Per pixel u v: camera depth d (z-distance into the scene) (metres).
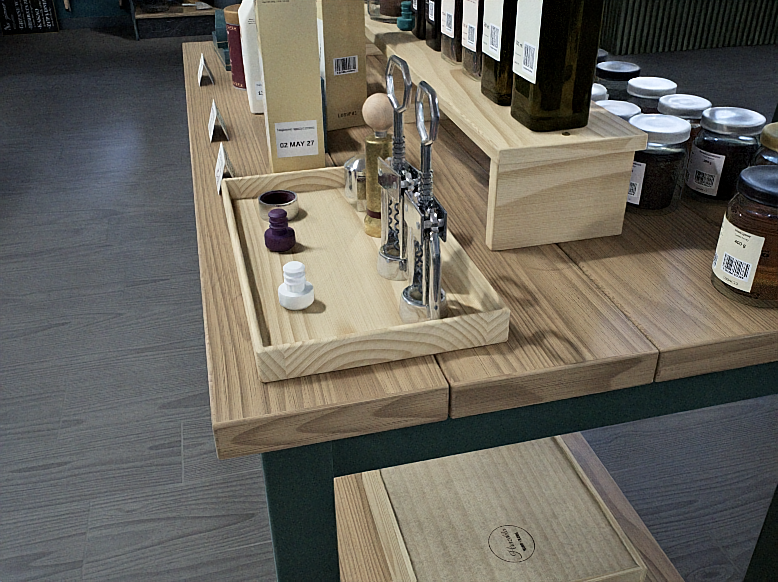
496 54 0.758
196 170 0.928
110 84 4.162
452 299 0.652
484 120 0.741
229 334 0.619
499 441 0.672
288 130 0.851
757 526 1.465
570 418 0.680
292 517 0.631
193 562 1.400
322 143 0.867
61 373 1.901
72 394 1.829
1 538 1.452
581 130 0.714
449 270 0.696
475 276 0.645
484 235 0.771
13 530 1.468
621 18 4.512
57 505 1.523
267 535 1.454
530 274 0.701
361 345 0.569
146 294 2.230
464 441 0.661
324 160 0.878
